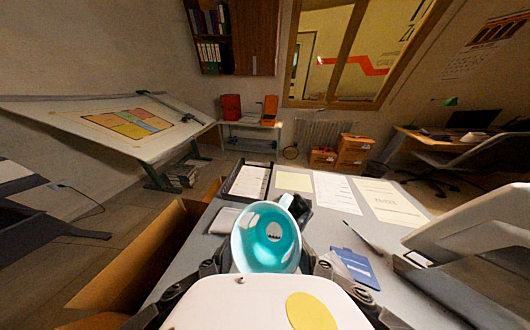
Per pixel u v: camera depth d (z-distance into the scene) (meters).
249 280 0.079
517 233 0.312
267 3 1.493
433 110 2.035
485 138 1.677
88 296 0.675
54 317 1.032
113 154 1.745
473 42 1.683
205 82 2.418
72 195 1.524
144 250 0.843
